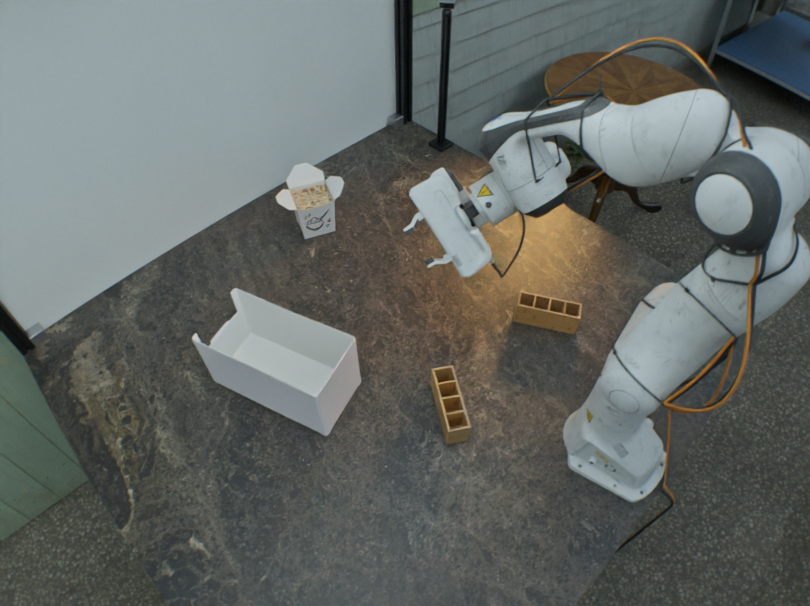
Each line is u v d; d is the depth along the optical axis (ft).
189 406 3.765
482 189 3.198
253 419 3.702
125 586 5.515
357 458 3.520
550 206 2.908
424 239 4.780
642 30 9.912
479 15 6.599
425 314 4.258
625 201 9.460
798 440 6.457
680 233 8.940
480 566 3.073
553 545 3.136
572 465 3.423
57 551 5.718
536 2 7.177
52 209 3.705
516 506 3.298
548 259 4.615
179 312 4.303
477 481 3.408
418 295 4.380
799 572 5.384
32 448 5.321
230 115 4.411
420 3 5.728
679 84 7.649
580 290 4.393
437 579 3.031
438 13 6.087
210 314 4.286
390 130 5.863
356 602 2.954
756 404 6.834
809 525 5.726
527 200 2.905
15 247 3.633
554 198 2.871
